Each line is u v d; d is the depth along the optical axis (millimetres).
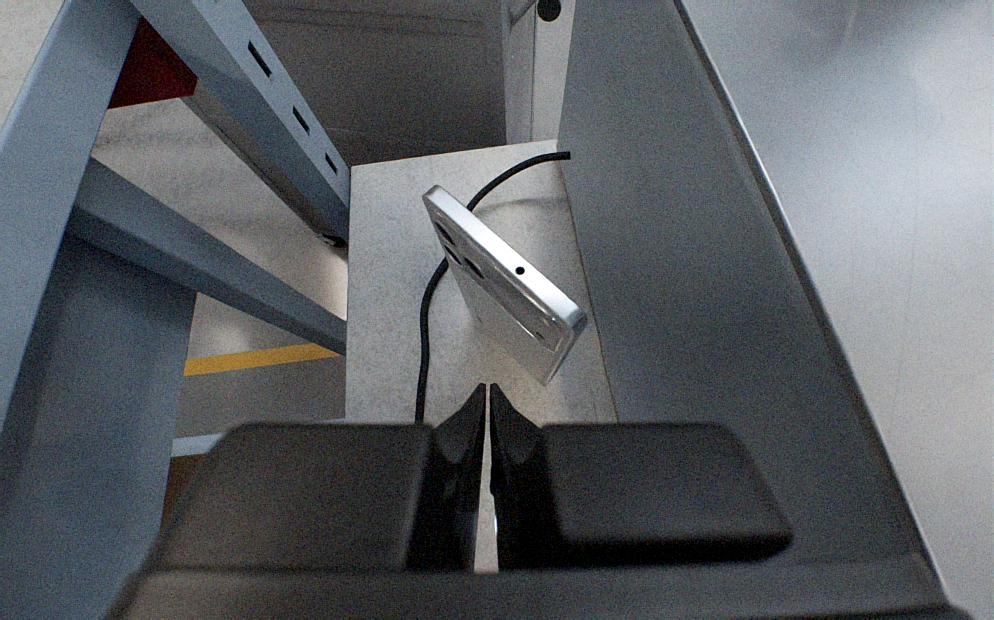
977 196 90
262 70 238
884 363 77
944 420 73
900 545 71
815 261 86
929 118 99
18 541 214
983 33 110
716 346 128
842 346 79
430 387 293
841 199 92
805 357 89
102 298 285
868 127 99
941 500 68
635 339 208
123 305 301
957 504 68
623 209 200
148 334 320
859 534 79
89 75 170
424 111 563
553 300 131
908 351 78
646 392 202
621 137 189
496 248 139
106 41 181
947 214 89
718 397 131
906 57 108
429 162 371
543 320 143
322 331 505
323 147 318
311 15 447
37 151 146
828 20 114
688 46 121
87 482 257
